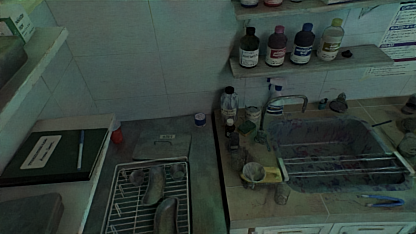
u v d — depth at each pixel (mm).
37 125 869
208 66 1258
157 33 1127
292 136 1417
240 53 1125
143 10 1060
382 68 1350
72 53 1163
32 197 626
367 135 1309
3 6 626
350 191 1076
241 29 1146
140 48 1168
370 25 1191
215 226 1009
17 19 612
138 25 1099
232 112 1306
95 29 1099
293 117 1384
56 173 715
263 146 1249
